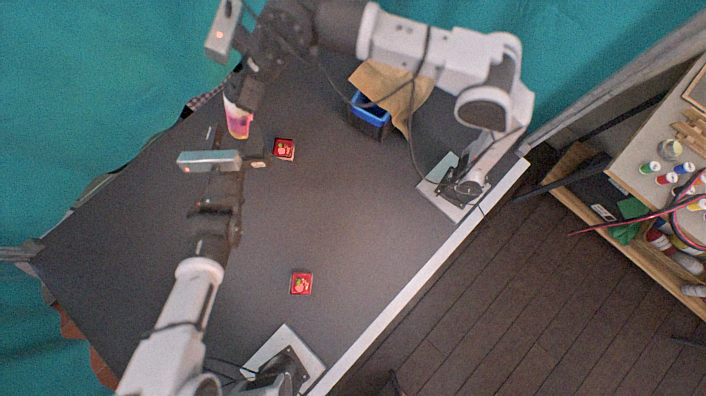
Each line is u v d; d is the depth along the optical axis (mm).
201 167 425
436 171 725
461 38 303
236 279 683
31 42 452
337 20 291
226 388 634
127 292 676
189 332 293
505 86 308
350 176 738
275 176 737
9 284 617
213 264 367
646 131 861
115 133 670
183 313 312
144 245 699
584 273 1513
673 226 794
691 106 879
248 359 646
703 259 1277
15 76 472
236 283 681
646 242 1253
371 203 723
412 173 740
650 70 433
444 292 1490
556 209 1585
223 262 387
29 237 681
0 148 536
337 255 696
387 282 683
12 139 531
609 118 1318
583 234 1560
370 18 288
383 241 703
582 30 492
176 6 580
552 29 524
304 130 764
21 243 677
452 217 700
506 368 1416
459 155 751
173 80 703
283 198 725
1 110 483
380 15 304
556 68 573
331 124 768
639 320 1465
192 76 717
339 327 661
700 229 799
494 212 1581
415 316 1465
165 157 747
